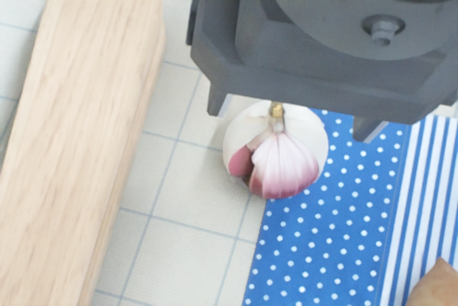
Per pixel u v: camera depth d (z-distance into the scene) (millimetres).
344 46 384
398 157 601
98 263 566
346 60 429
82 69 585
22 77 636
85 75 583
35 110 574
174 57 638
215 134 613
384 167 598
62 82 581
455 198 588
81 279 534
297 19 387
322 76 444
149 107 623
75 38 594
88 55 589
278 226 584
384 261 572
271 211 589
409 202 588
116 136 565
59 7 604
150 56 596
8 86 634
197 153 607
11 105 627
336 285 567
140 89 587
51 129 568
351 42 380
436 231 579
